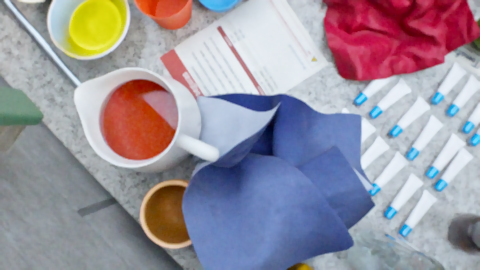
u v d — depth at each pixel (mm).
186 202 537
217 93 652
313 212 551
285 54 654
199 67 654
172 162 564
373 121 651
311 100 652
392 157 649
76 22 621
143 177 648
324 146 608
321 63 654
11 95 390
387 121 651
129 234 578
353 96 653
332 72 654
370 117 646
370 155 639
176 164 582
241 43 655
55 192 487
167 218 637
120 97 573
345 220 578
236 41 655
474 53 655
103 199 605
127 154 570
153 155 570
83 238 452
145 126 572
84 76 654
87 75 654
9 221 357
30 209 406
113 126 572
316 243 575
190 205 543
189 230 531
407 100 652
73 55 590
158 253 611
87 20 621
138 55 655
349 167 549
